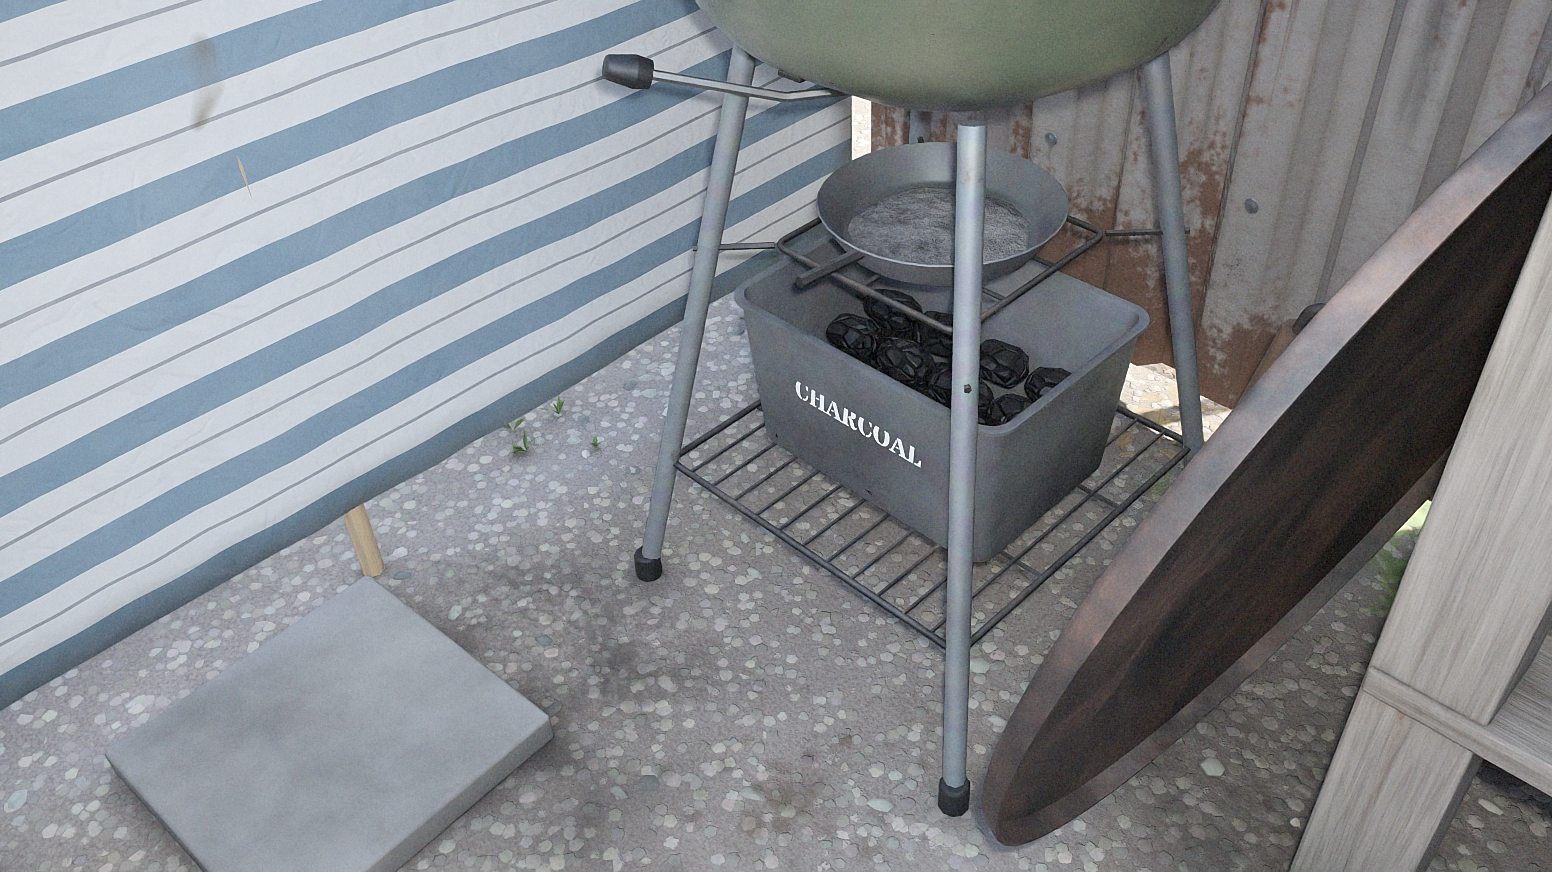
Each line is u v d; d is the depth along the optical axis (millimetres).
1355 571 1220
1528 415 621
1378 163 1208
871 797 1126
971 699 1205
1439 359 982
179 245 1049
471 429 1369
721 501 1435
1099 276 1553
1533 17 1077
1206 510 783
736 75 991
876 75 808
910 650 1254
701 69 1376
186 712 1191
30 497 1052
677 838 1103
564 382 1437
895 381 1050
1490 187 559
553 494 1457
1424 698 746
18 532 1056
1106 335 1148
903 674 1232
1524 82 1106
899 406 1064
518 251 1314
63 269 989
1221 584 1000
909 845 1088
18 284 970
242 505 1204
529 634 1293
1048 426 1060
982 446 1014
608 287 1424
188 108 1007
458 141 1204
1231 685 1192
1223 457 589
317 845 1074
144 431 1101
